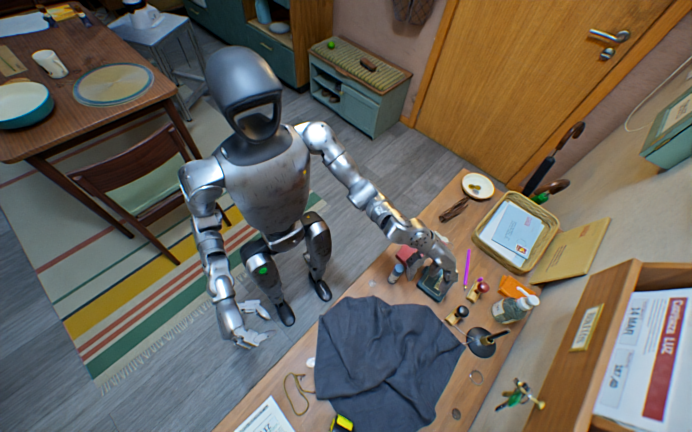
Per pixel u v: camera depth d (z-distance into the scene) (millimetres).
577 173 1455
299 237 916
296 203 730
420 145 2252
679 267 373
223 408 1244
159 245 1401
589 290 452
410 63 2008
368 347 680
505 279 801
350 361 656
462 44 1692
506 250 852
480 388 658
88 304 1440
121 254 1595
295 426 597
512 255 844
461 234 886
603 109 1416
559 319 626
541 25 1387
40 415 1191
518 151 1851
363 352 682
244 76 417
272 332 636
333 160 650
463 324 735
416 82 2067
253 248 905
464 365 683
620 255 601
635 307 404
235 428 589
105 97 1197
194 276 1553
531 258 836
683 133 628
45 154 1113
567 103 1507
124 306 1445
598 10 1225
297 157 618
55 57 1210
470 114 1928
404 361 649
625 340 377
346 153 658
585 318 407
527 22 1418
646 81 1253
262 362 1351
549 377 385
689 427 270
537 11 1366
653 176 728
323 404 622
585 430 294
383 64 2025
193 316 1444
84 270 1533
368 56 2072
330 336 686
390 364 660
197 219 693
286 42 2188
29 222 1666
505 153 1923
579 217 974
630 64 1245
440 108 2062
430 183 2039
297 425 599
